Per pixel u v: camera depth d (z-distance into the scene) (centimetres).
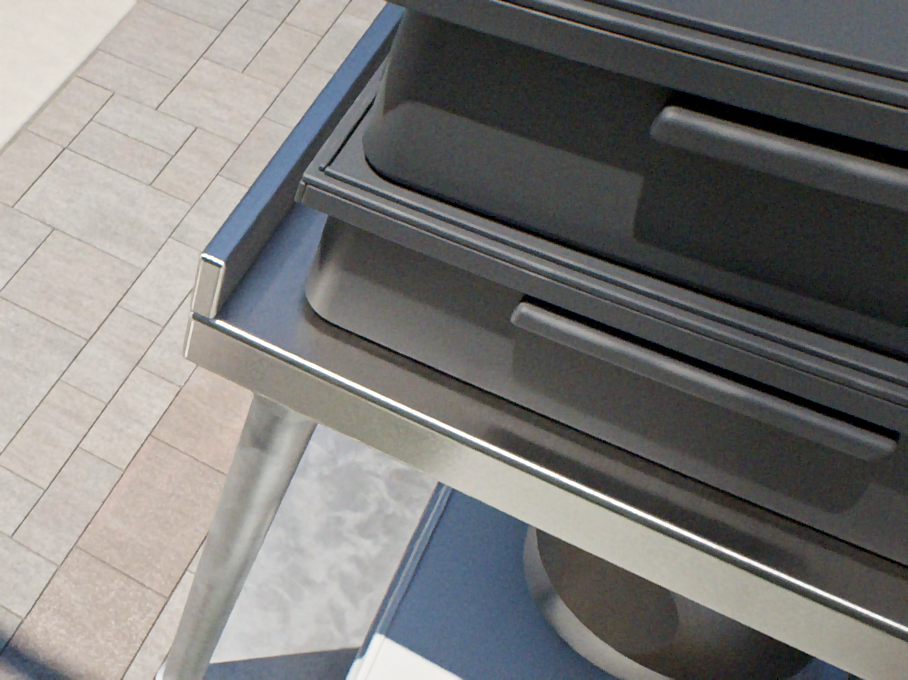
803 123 27.6
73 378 153.4
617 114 30.6
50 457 145.1
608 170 32.1
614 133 31.1
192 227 172.0
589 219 33.8
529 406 41.7
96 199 175.2
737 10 27.9
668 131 29.0
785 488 38.2
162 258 167.9
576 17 28.2
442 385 42.8
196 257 168.1
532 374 40.1
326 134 46.8
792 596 38.6
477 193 35.1
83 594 133.3
